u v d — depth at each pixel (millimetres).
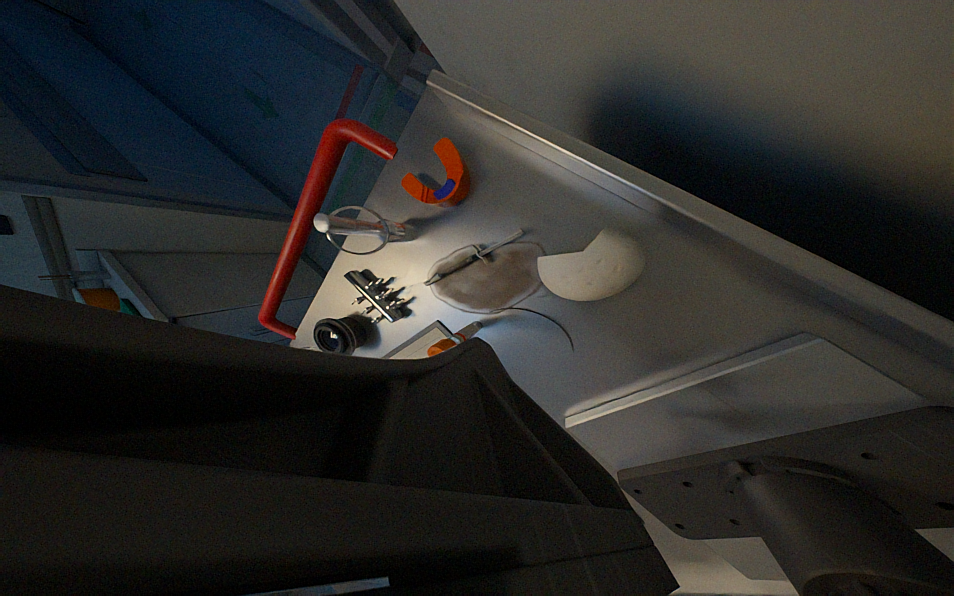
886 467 123
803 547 108
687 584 213
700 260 150
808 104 163
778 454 141
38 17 2040
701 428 163
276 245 1604
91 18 2265
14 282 953
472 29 307
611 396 197
